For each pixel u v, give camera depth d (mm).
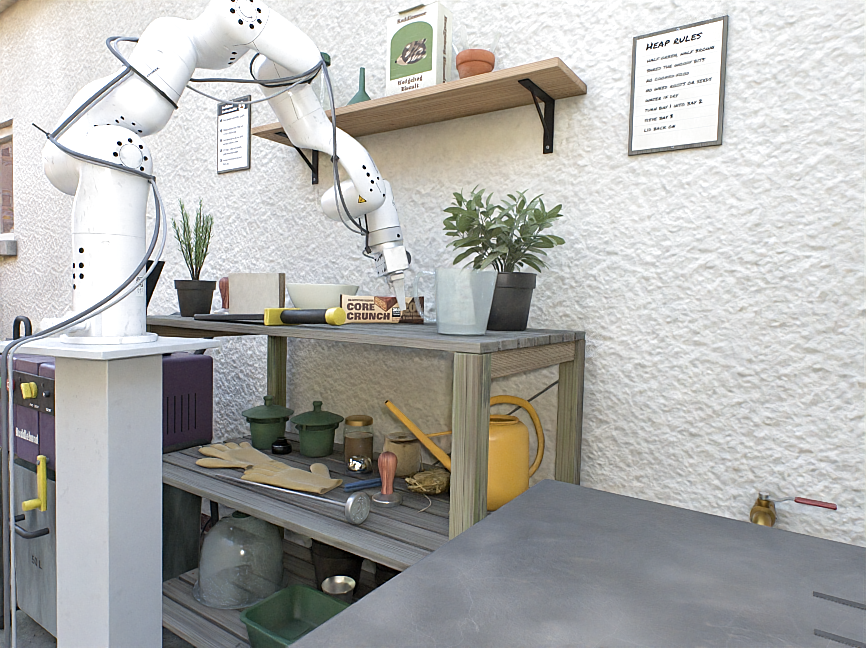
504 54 1229
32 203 2625
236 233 1774
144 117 819
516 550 242
